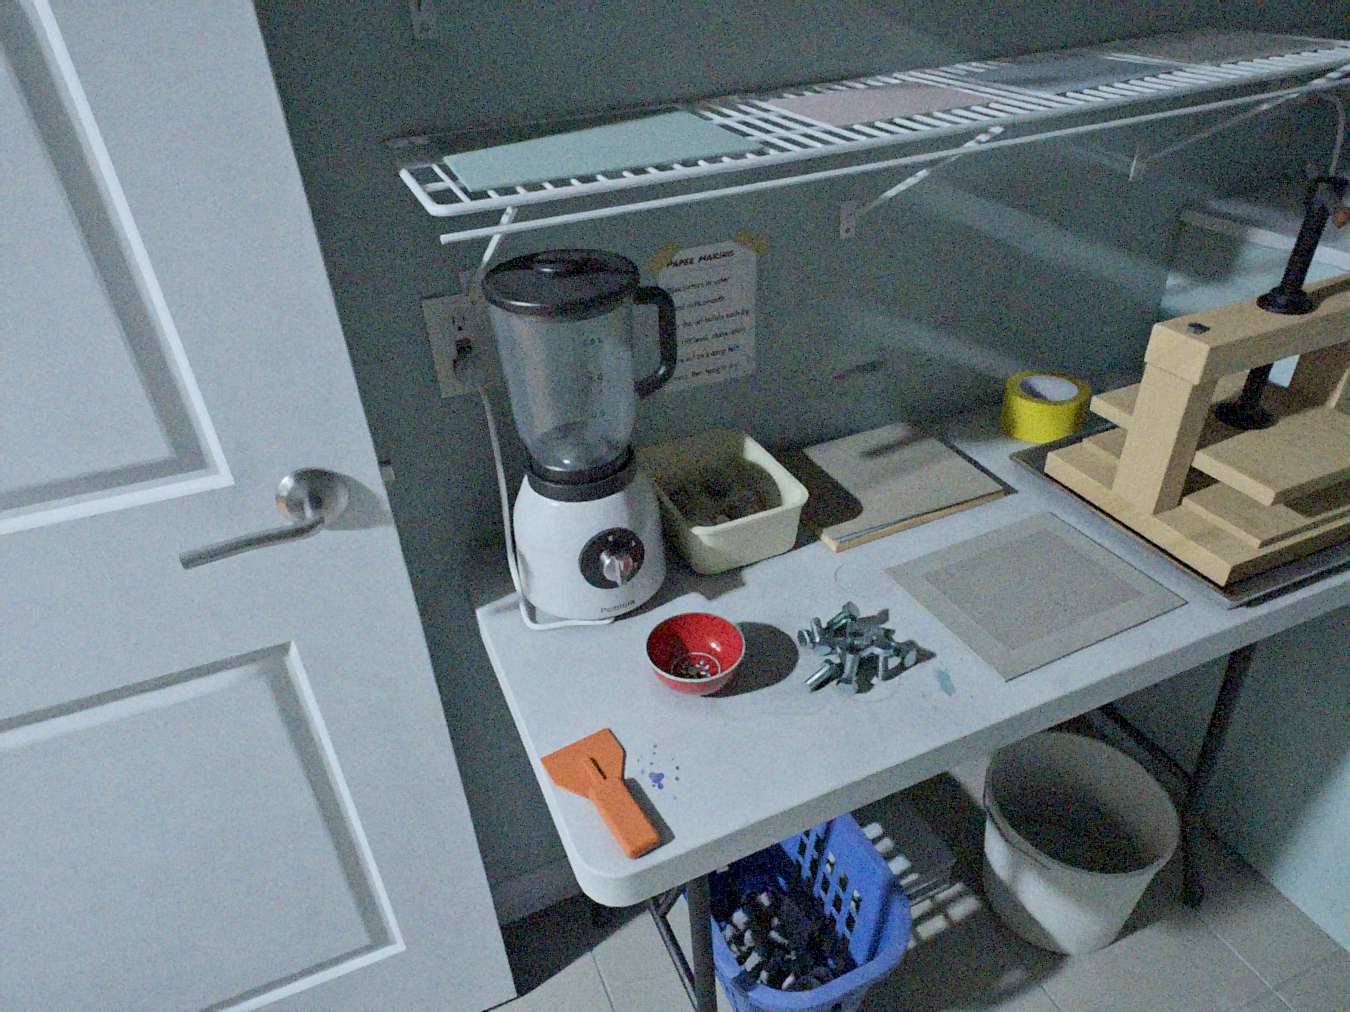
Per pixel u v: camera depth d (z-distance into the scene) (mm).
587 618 983
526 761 1372
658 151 769
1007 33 1084
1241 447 1038
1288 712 1421
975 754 876
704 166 739
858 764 826
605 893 759
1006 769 1518
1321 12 1268
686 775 823
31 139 652
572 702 903
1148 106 1227
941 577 1032
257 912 1119
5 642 828
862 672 921
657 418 1155
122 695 907
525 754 1364
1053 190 1232
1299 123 1359
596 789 799
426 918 1241
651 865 751
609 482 929
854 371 1250
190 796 993
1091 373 1453
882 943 1240
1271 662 1424
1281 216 1289
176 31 649
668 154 759
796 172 1061
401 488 1058
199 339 757
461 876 1225
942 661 930
